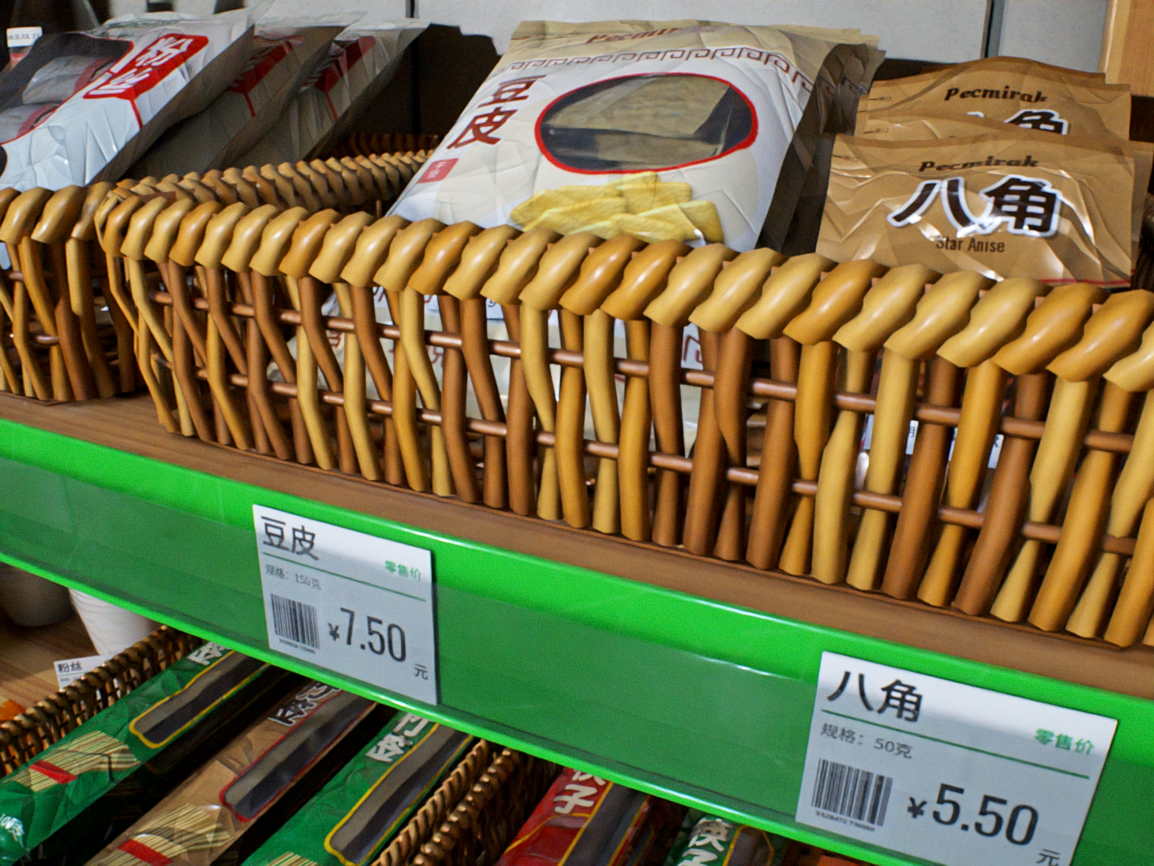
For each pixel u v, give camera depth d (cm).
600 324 19.7
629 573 20.9
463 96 68.2
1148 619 17.4
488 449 22.9
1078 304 15.6
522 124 35.6
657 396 19.8
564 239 19.6
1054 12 50.7
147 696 65.8
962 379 17.4
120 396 31.5
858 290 17.1
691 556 21.5
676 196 30.8
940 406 17.6
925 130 28.9
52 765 58.2
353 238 21.5
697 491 20.3
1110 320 15.3
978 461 17.5
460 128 37.2
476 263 20.1
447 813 58.4
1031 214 24.7
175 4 76.8
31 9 61.9
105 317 37.0
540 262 19.6
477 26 66.0
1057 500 17.4
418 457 23.6
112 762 59.4
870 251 25.6
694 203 30.5
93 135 43.4
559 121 35.1
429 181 35.2
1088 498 16.9
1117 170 25.4
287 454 25.8
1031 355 16.0
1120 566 17.5
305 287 22.7
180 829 56.6
